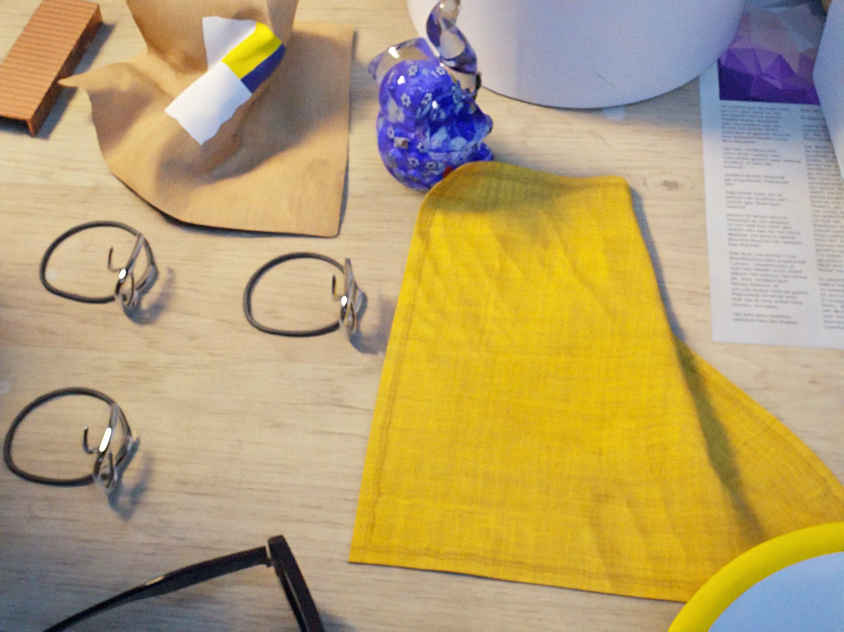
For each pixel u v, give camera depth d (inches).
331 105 35.14
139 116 34.99
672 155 34.46
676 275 32.17
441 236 32.85
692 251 32.60
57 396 30.24
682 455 28.40
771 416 29.78
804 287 31.93
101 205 33.55
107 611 27.20
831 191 33.70
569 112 35.37
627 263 31.97
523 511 28.43
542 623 27.01
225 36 34.50
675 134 34.89
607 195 33.21
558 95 35.04
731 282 32.03
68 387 30.25
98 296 31.89
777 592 25.72
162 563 27.82
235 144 34.18
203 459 29.27
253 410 30.00
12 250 32.72
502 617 27.09
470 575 27.63
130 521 28.39
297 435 29.61
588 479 28.87
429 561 27.75
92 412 29.99
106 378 30.52
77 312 31.61
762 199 33.55
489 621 27.04
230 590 27.46
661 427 29.00
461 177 33.09
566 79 34.55
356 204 33.53
